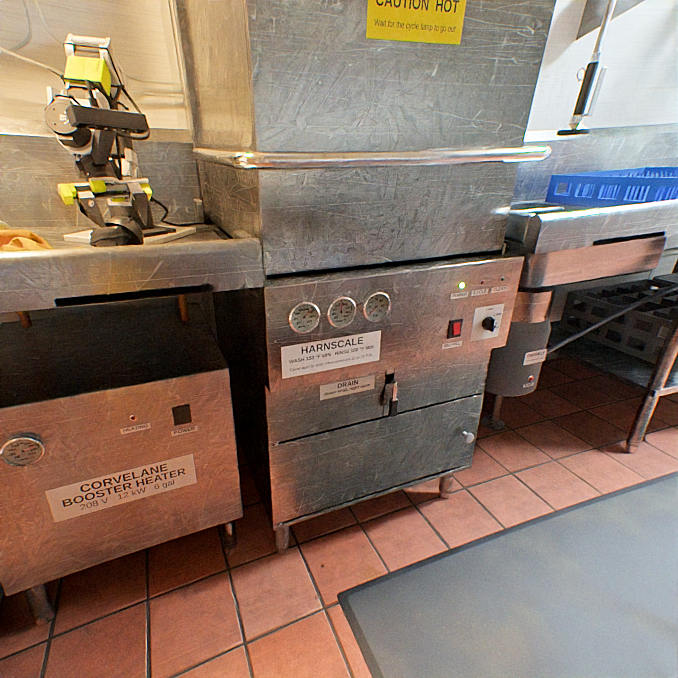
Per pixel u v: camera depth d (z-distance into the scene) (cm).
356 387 107.3
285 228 86.1
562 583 120.7
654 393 159.6
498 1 85.4
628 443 171.1
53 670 103.4
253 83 74.4
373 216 92.4
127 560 127.1
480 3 84.2
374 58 80.4
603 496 150.3
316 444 109.7
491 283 105.5
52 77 119.4
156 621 111.4
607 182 158.7
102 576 123.0
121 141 103.9
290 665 102.2
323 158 77.0
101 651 106.1
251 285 80.1
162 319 128.5
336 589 118.2
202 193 135.5
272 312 86.0
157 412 98.1
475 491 151.2
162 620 111.6
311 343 92.4
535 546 130.9
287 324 88.4
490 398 207.0
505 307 110.5
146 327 122.8
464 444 132.6
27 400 87.9
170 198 133.5
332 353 95.5
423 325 102.5
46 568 103.2
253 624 110.3
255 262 78.6
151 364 102.0
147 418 97.7
